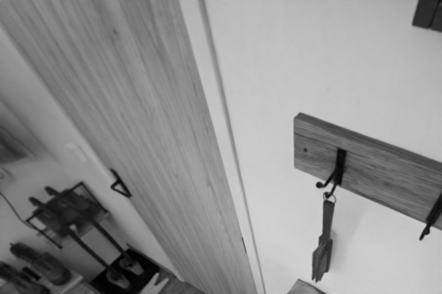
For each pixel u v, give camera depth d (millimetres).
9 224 1661
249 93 564
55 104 1078
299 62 465
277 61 484
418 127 439
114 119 942
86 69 817
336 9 386
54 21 737
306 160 581
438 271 647
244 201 862
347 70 434
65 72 891
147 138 917
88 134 1148
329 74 453
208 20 499
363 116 473
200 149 802
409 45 371
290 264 1030
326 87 471
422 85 395
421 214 526
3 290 1717
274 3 422
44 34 803
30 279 1751
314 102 502
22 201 1660
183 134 793
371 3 362
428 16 329
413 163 460
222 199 948
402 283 754
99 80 822
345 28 396
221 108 618
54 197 1667
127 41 646
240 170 771
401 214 583
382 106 445
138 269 2184
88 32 697
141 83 728
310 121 515
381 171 504
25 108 1310
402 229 612
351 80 441
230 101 607
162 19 552
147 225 1666
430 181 467
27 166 1605
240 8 454
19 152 1500
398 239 641
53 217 1570
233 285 1621
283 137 601
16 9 787
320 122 513
